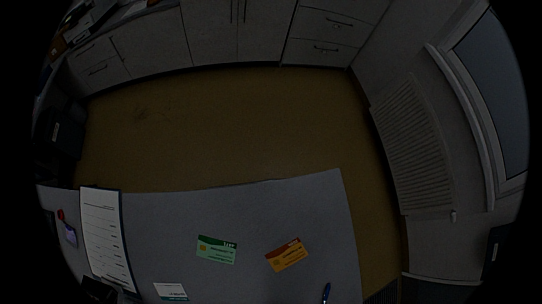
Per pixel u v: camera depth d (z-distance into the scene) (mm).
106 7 425
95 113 922
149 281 193
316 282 279
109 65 771
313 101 1419
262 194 346
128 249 211
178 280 221
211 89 1272
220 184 1010
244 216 319
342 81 1615
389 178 1264
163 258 235
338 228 343
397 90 1009
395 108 1061
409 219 998
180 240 266
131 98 1083
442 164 688
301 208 349
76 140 676
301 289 267
